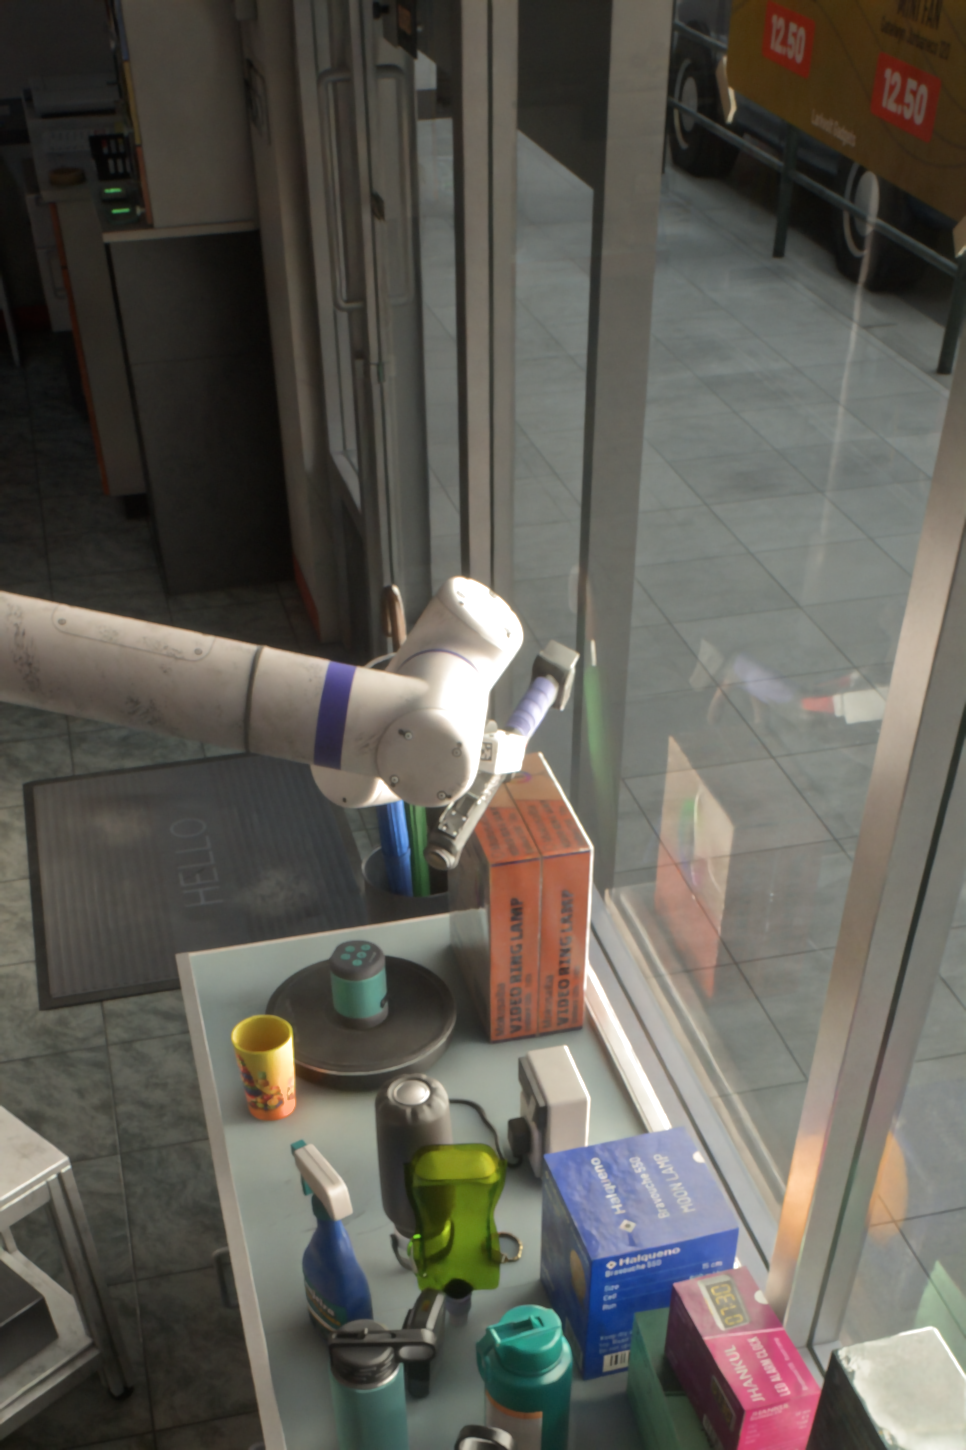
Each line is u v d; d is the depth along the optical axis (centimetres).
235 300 391.6
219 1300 252.2
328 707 139.4
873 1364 115.0
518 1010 207.5
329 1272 163.3
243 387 407.0
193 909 330.2
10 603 137.8
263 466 422.8
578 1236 157.3
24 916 330.7
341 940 228.7
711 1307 144.0
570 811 196.8
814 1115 151.6
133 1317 250.0
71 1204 205.5
